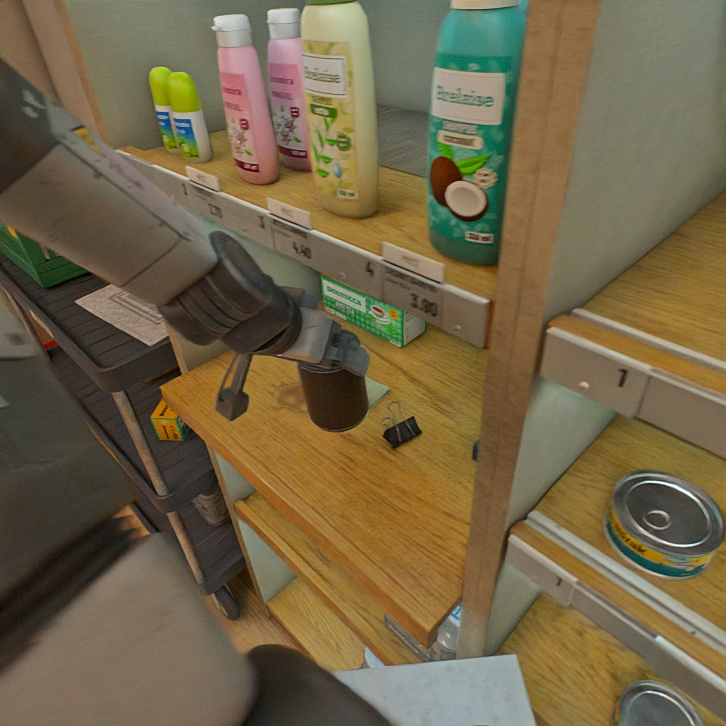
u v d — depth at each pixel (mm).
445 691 525
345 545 651
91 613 108
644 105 314
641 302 377
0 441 121
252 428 820
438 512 682
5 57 1835
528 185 302
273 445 790
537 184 298
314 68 453
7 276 1279
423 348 960
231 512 1215
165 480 1148
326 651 1331
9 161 273
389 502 698
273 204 499
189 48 727
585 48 249
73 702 105
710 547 429
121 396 975
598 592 430
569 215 304
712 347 333
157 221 342
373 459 758
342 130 465
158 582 118
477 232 410
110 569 113
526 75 274
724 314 360
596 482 530
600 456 556
